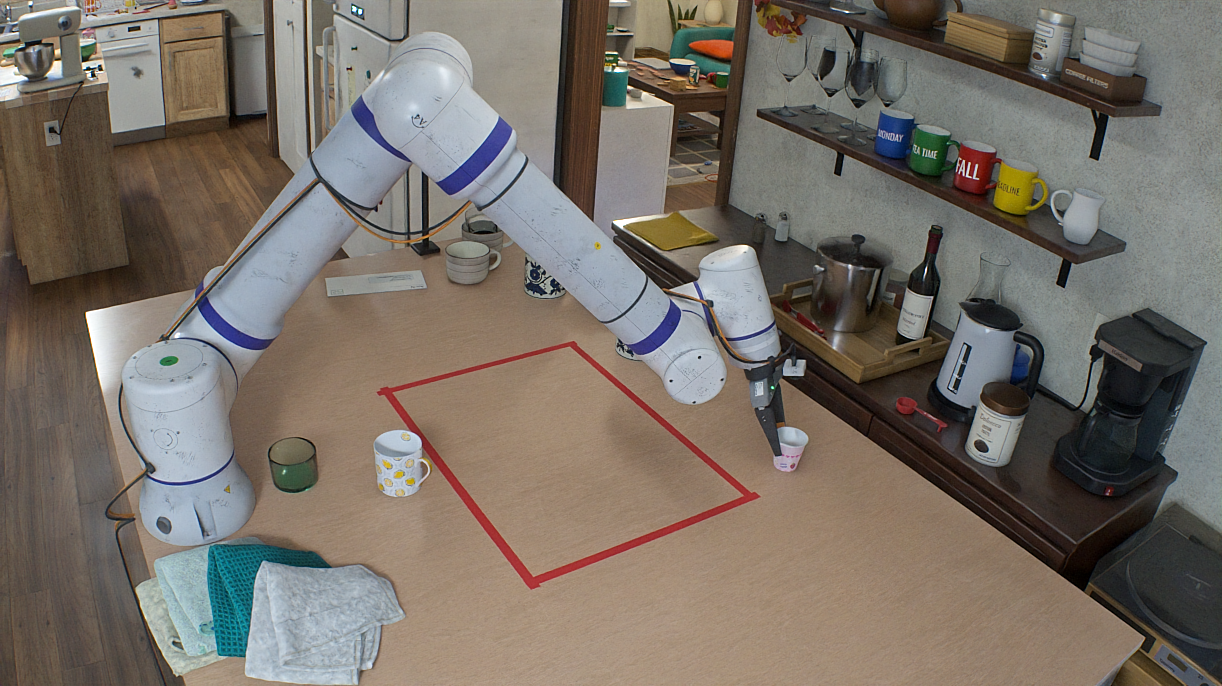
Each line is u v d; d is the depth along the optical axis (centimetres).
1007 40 172.3
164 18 551.5
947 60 206.4
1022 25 185.8
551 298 222.7
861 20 201.7
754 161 275.8
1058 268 192.5
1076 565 161.0
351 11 346.1
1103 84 155.8
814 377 206.8
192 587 121.7
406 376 187.9
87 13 538.2
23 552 241.7
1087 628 133.7
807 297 228.4
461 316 212.4
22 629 215.9
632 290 135.7
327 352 194.0
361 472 159.0
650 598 137.5
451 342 201.5
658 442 173.9
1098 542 162.7
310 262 140.7
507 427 174.7
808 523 155.4
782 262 251.3
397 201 345.8
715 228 269.6
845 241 216.7
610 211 399.1
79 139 377.7
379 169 134.4
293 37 486.6
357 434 168.9
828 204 252.6
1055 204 189.7
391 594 132.4
